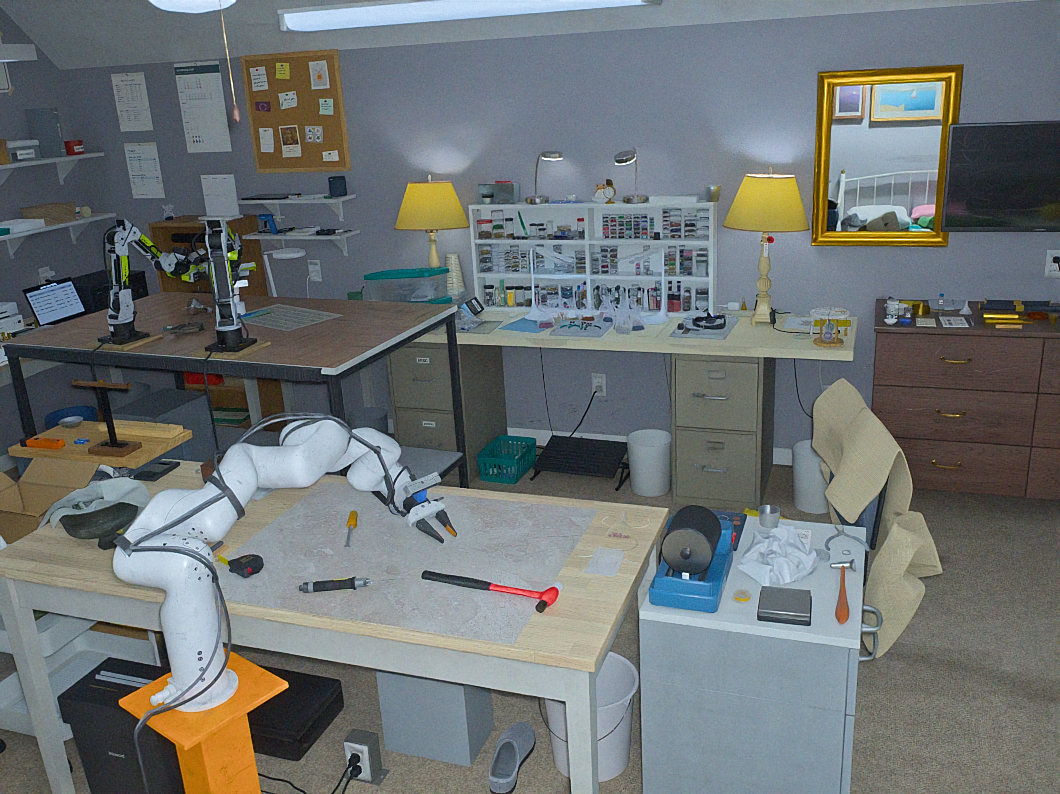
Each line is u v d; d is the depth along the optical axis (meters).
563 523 2.419
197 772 1.780
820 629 1.912
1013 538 3.776
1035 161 3.765
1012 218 3.857
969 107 3.843
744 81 4.094
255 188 5.076
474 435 4.574
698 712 2.048
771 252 4.286
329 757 2.775
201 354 3.574
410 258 4.902
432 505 2.248
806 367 4.400
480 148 4.586
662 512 2.449
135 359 3.656
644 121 4.288
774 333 4.047
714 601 1.969
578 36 4.265
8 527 2.695
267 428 5.324
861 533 2.284
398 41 4.533
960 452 3.821
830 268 4.223
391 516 2.514
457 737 2.683
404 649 2.052
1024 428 3.710
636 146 4.336
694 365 4.002
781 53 4.010
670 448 4.279
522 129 4.487
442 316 4.041
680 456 4.156
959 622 3.247
